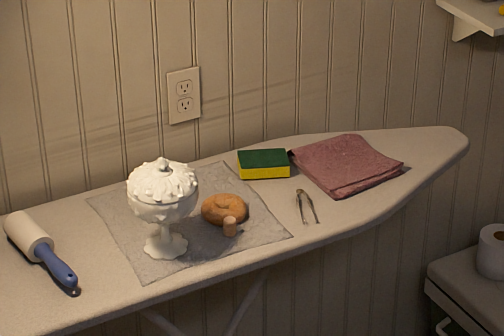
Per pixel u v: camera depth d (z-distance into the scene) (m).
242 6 1.998
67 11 1.806
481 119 2.533
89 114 1.929
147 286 1.727
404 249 2.609
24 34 1.783
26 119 1.863
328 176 2.012
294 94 2.174
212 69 2.031
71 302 1.686
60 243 1.825
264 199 1.962
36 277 1.741
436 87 2.394
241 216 1.883
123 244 1.826
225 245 1.830
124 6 1.861
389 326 2.726
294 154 2.060
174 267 1.772
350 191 1.974
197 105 2.045
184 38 1.962
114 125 1.970
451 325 2.582
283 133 2.209
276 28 2.067
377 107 2.322
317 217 1.914
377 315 2.677
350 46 2.194
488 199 2.697
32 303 1.682
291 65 2.133
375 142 2.158
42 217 1.893
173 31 1.941
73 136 1.932
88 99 1.912
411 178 2.039
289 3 2.055
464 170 2.590
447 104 2.442
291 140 2.157
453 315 2.553
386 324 2.715
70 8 1.807
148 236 1.849
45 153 1.917
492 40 2.421
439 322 2.630
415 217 2.574
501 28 2.125
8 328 1.628
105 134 1.968
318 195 1.979
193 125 2.070
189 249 1.818
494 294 2.490
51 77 1.850
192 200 1.733
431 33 2.304
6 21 1.755
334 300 2.557
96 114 1.937
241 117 2.126
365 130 2.207
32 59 1.814
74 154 1.952
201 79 2.028
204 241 1.840
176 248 1.803
